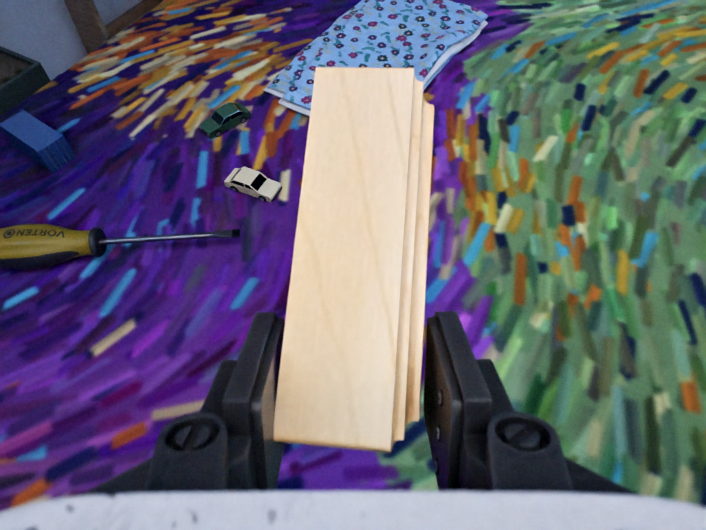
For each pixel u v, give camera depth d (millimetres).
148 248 466
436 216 472
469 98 564
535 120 539
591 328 401
